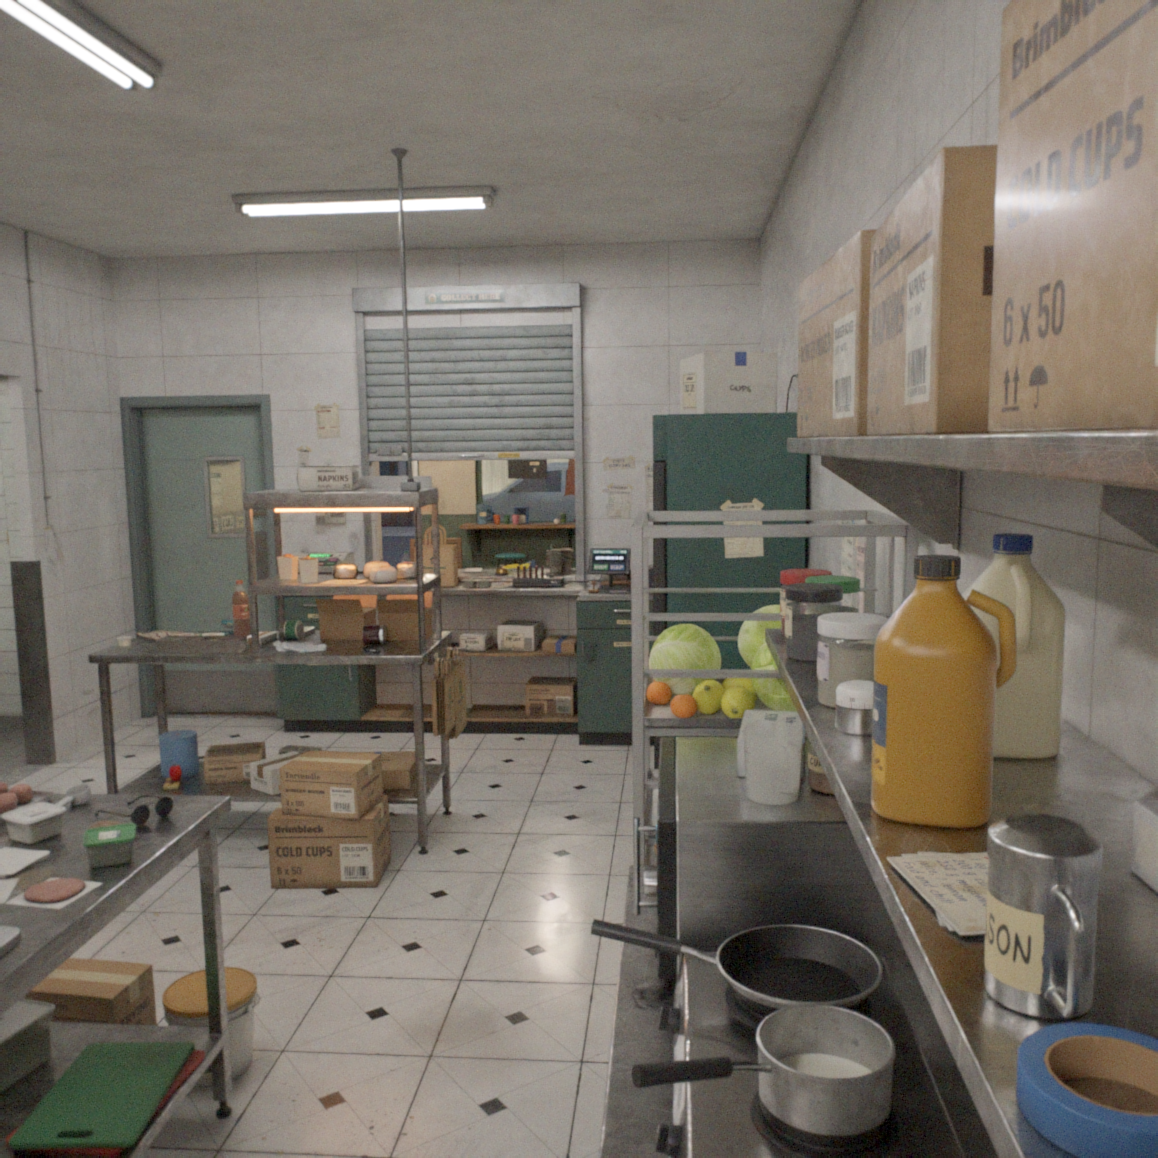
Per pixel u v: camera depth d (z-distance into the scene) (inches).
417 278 260.28
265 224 227.77
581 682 245.53
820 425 68.59
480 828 196.53
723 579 163.29
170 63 131.59
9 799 105.51
